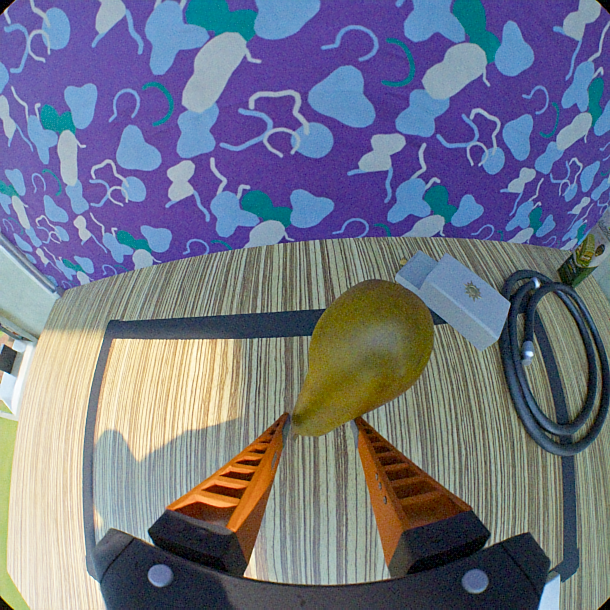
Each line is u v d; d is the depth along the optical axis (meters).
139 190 0.228
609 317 0.172
